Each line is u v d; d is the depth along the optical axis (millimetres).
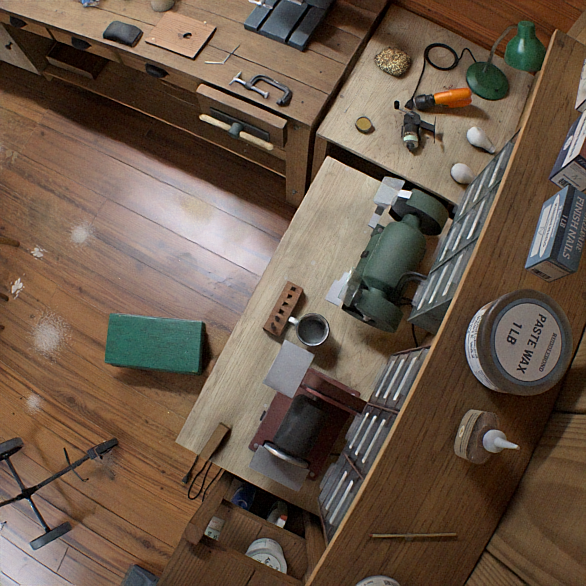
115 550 2137
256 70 1515
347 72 2013
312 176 1872
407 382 737
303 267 1524
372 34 1752
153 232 2361
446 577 532
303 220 1545
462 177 1459
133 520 2162
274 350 1488
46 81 2490
